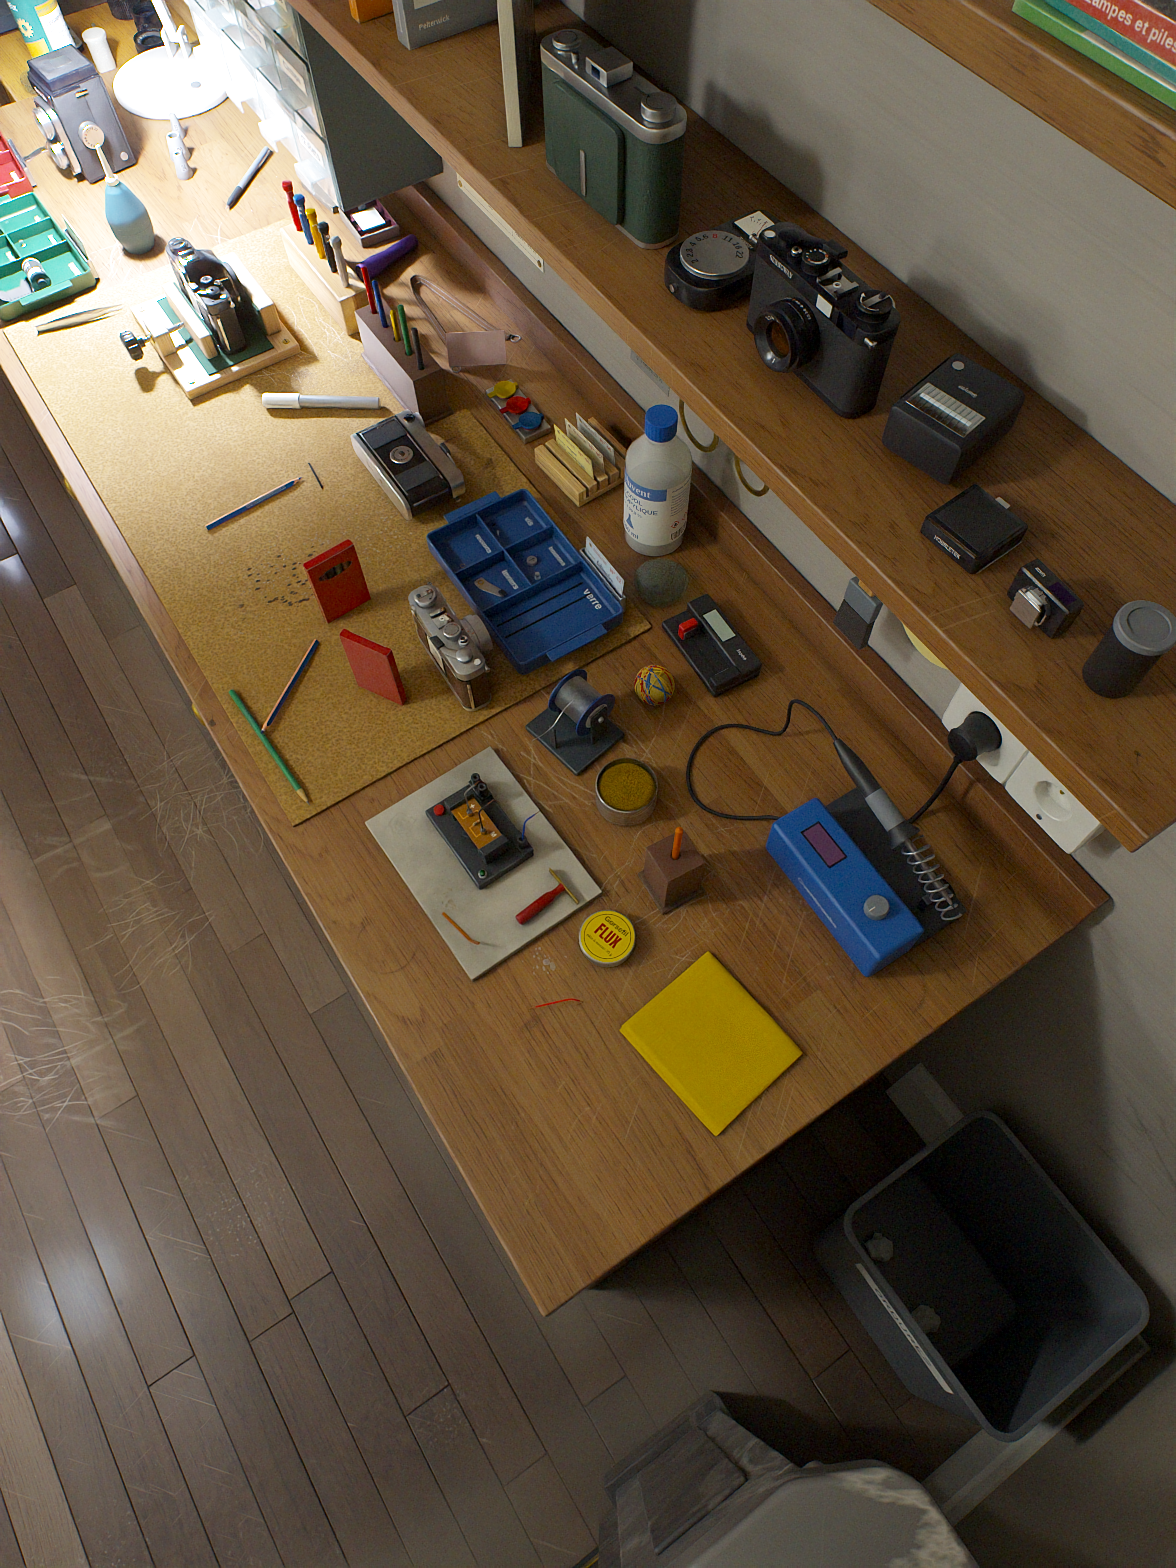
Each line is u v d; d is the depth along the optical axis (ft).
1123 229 2.039
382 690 3.597
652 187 2.507
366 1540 4.626
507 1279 5.110
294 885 6.083
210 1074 5.580
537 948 3.228
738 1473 2.915
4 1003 5.768
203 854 6.180
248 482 4.115
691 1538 2.704
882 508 2.247
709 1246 5.172
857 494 2.266
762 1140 2.960
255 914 6.007
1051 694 2.025
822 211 2.712
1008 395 2.224
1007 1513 3.945
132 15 5.667
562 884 3.265
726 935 3.244
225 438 4.227
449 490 3.952
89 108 4.794
